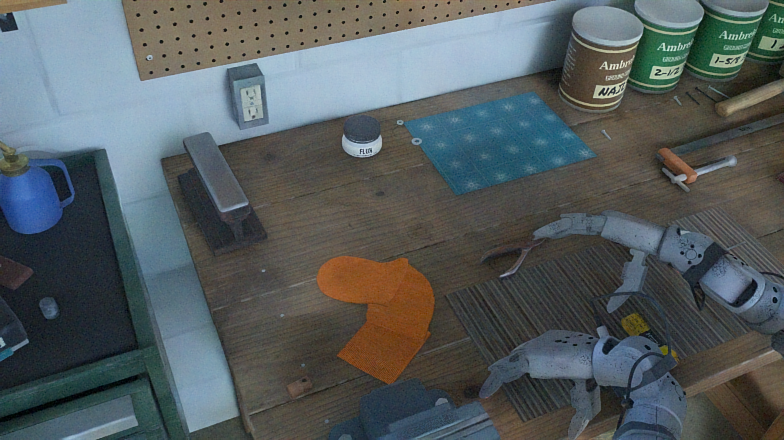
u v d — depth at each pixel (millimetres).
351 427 939
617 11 1440
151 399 992
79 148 1253
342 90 1401
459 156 1356
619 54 1381
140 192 1364
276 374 1008
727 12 1464
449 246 1194
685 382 1023
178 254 1502
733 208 1284
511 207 1265
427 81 1472
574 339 889
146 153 1314
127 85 1213
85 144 1253
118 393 964
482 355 1041
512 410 981
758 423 1797
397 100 1477
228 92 1301
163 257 1490
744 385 1850
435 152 1361
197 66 1220
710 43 1519
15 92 1144
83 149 1257
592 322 1091
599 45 1371
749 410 1817
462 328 1076
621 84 1441
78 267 1071
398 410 891
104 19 1127
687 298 1131
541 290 1132
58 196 1176
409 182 1302
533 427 964
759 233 1242
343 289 1118
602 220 993
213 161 1186
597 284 1145
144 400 987
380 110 1452
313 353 1035
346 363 1025
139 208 1387
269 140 1372
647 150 1392
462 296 1117
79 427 930
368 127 1333
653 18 1426
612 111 1478
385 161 1341
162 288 1545
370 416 886
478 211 1255
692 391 1038
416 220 1234
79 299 1029
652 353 818
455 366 1028
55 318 1004
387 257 1172
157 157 1329
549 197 1287
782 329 967
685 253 951
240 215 1128
